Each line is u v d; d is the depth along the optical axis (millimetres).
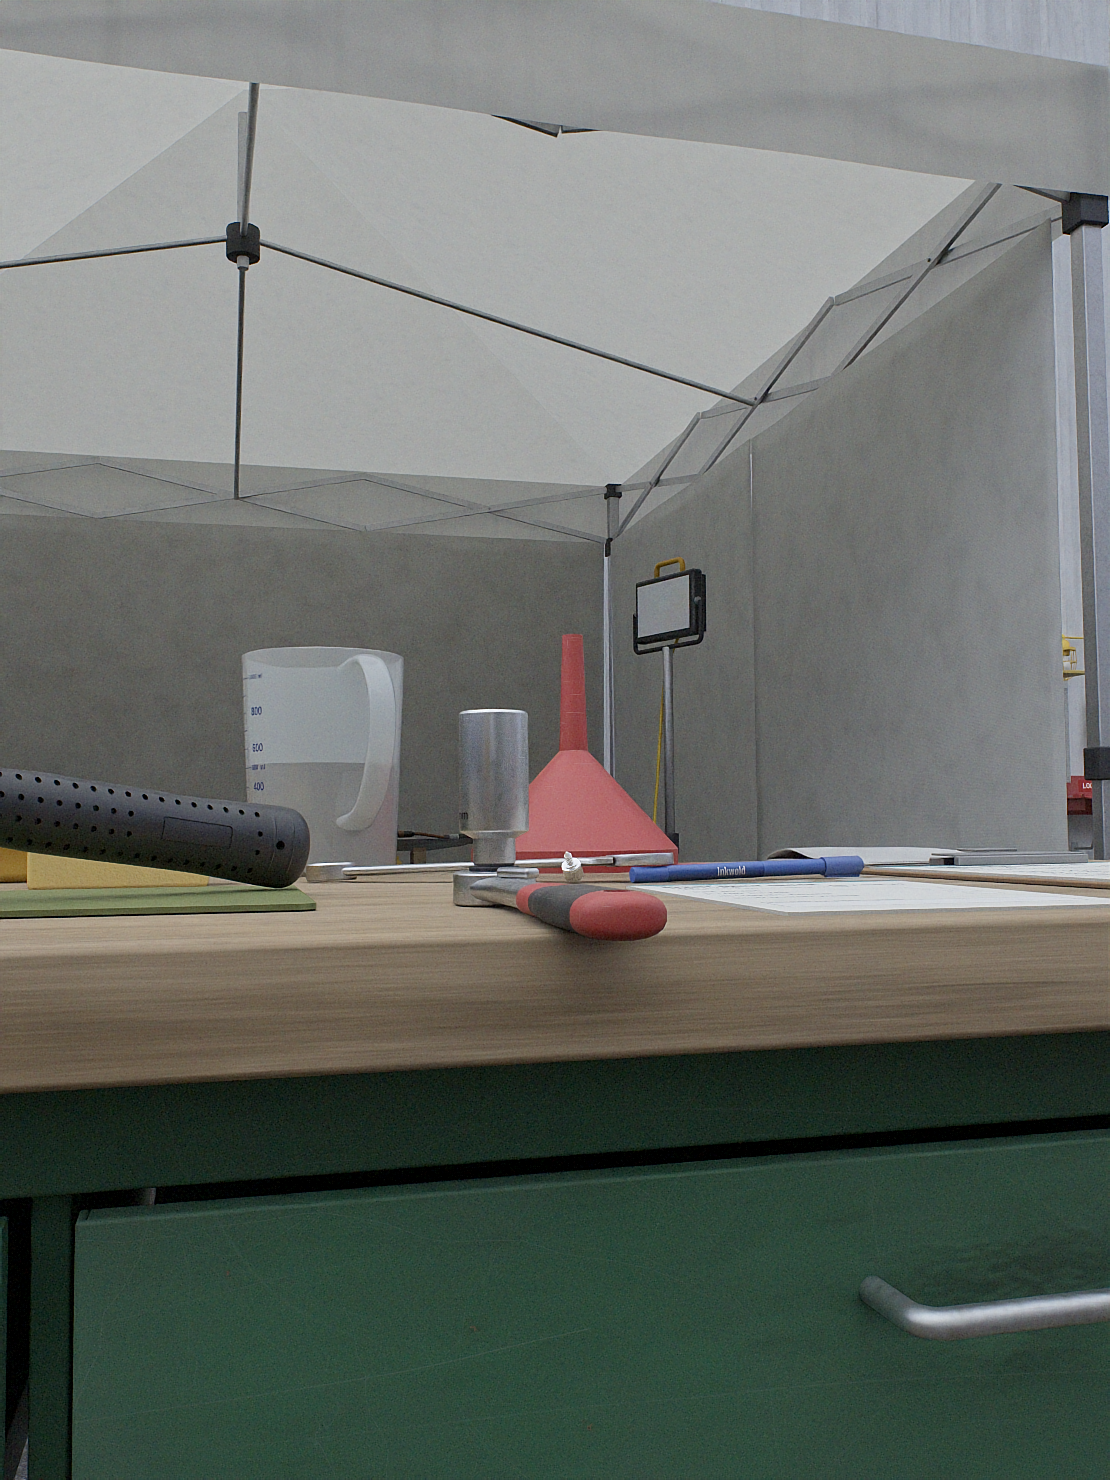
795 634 3541
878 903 495
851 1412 444
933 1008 427
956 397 2765
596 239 3527
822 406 3386
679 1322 430
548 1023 394
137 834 555
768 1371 437
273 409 4670
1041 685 2475
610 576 5279
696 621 3121
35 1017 357
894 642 3021
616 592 5167
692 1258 432
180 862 573
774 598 3677
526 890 437
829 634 3343
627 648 5021
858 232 3142
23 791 524
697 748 4266
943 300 2831
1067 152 2368
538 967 394
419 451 5006
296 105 3492
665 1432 427
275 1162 415
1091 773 2346
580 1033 396
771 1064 460
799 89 2234
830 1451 441
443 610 5079
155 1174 405
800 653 3510
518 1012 392
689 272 3542
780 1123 459
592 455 5138
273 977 374
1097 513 2357
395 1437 404
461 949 389
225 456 4922
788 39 2236
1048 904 480
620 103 2152
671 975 405
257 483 4992
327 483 5012
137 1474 385
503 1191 418
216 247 3966
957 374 2763
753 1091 457
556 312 4025
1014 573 2561
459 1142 430
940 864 844
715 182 3132
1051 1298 426
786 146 2219
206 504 4938
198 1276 392
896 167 2278
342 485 5073
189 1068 367
